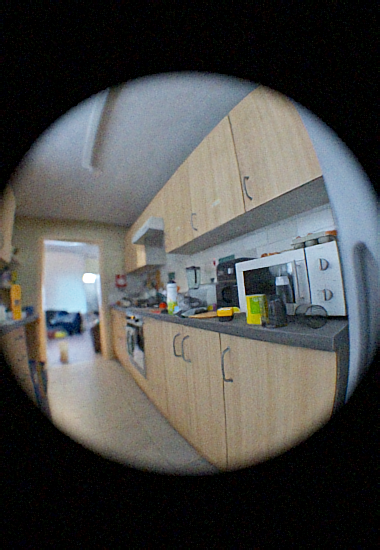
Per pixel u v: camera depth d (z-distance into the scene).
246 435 0.597
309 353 0.439
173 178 1.632
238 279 0.866
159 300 1.770
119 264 3.173
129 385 1.945
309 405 0.423
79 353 3.190
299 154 0.684
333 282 0.527
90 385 1.934
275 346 0.525
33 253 2.453
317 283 0.570
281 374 0.503
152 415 1.390
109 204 2.495
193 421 0.899
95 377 2.158
